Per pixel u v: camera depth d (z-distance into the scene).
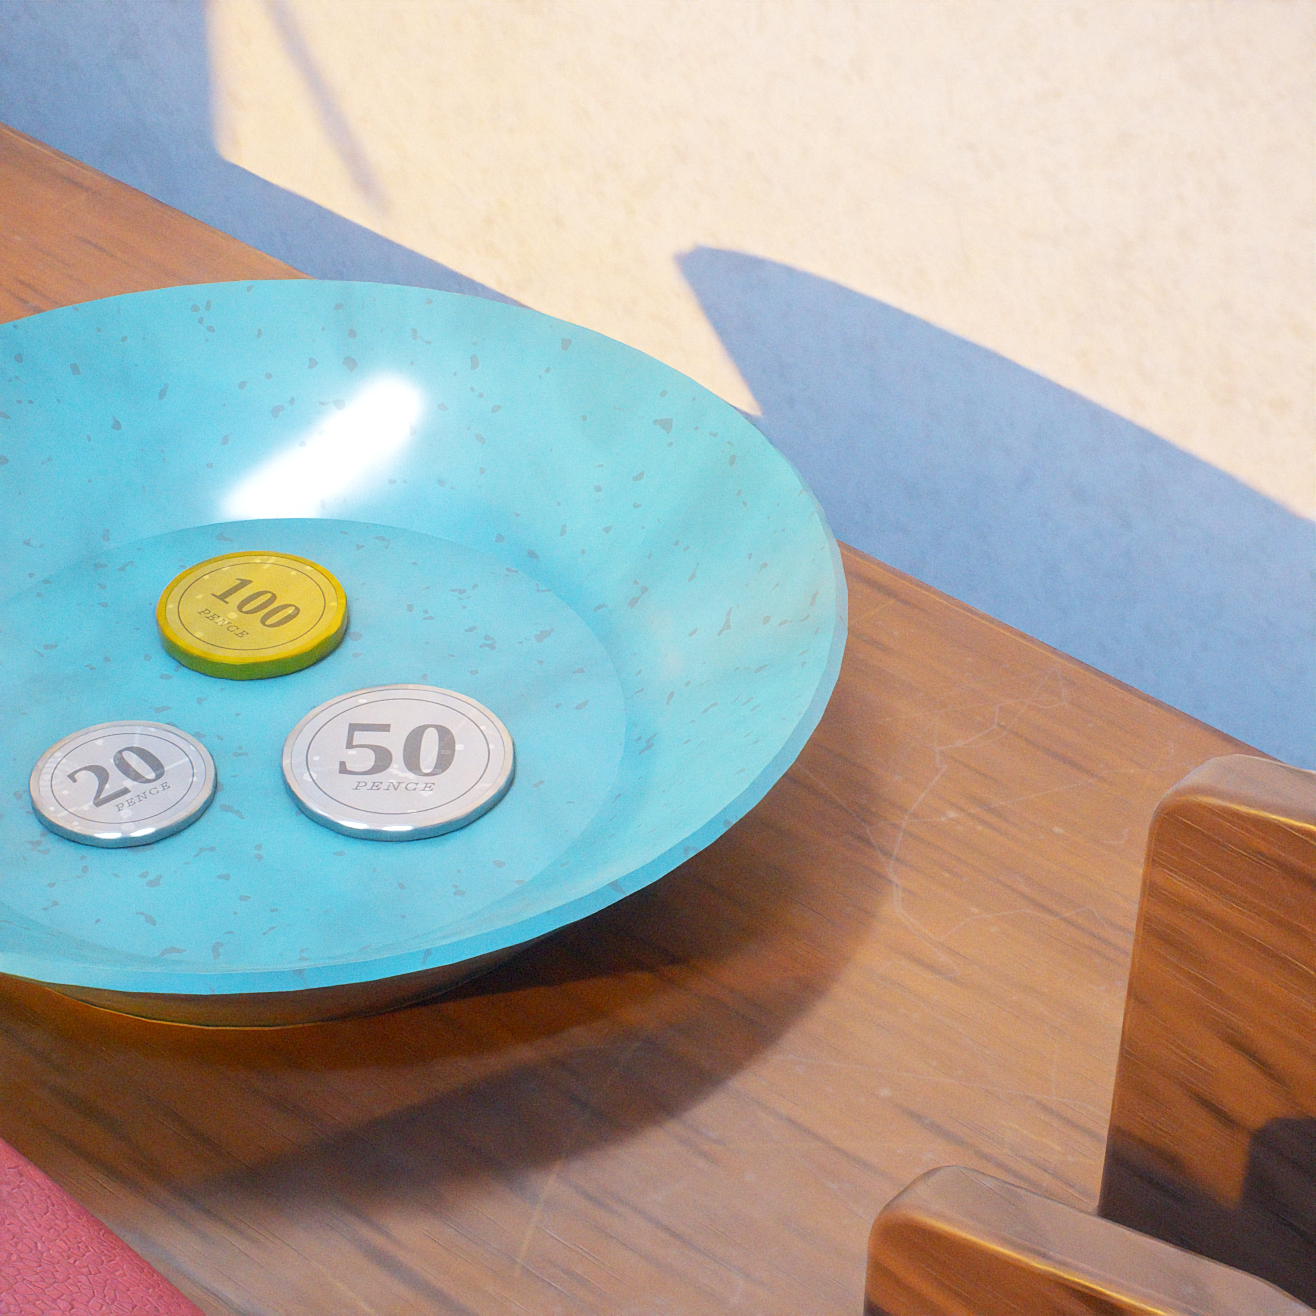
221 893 0.375
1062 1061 0.373
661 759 0.389
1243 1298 0.265
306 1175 0.355
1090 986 0.383
